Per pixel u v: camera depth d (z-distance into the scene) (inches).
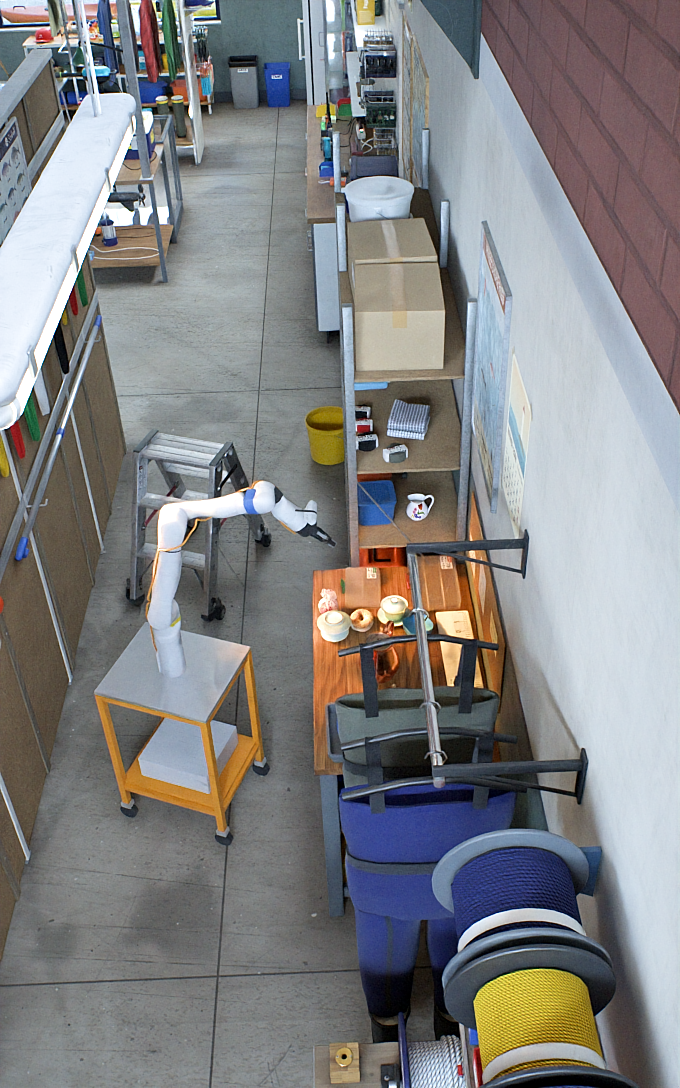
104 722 153.75
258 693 188.05
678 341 57.90
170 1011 142.79
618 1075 63.51
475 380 139.80
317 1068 101.22
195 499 214.78
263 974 146.58
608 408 73.41
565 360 86.46
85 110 86.95
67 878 159.42
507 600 122.49
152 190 304.36
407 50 229.09
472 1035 86.89
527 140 98.89
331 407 244.67
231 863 160.71
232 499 132.67
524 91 99.37
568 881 76.35
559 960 69.57
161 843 163.86
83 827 166.59
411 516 164.00
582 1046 66.25
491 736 94.46
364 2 284.88
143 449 196.34
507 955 68.98
